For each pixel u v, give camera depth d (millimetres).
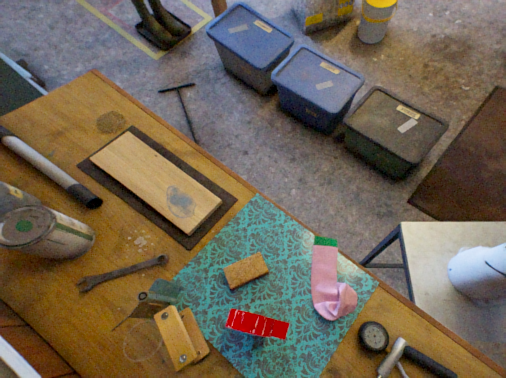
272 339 670
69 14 2432
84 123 919
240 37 2011
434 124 1724
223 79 2239
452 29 2425
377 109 1774
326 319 688
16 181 835
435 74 2252
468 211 1793
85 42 2333
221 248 759
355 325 685
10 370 395
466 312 830
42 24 2376
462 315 827
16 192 750
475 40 2371
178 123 2068
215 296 709
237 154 1970
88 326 687
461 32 2409
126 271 728
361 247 1702
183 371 648
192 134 2010
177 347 564
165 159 846
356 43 2393
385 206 1813
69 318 695
